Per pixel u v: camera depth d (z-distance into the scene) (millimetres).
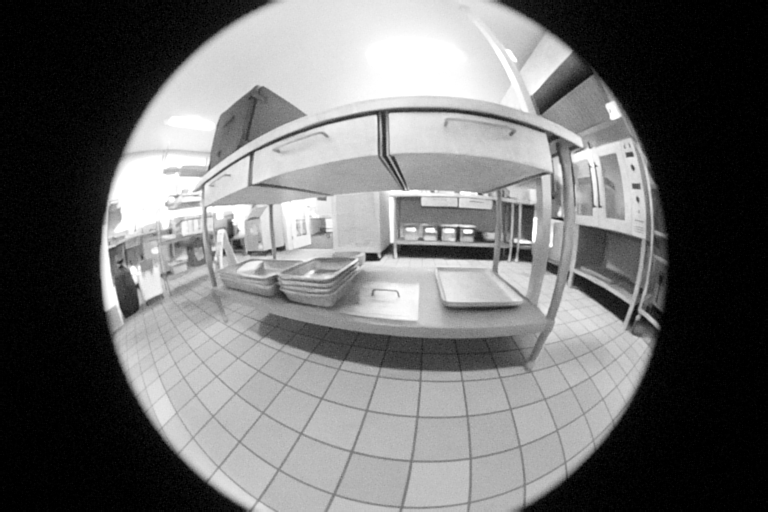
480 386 477
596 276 742
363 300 672
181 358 369
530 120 253
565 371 368
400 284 831
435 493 129
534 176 393
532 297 682
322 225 8901
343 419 390
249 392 403
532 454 131
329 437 318
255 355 607
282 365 588
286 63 955
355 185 809
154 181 972
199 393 270
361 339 814
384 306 624
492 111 278
